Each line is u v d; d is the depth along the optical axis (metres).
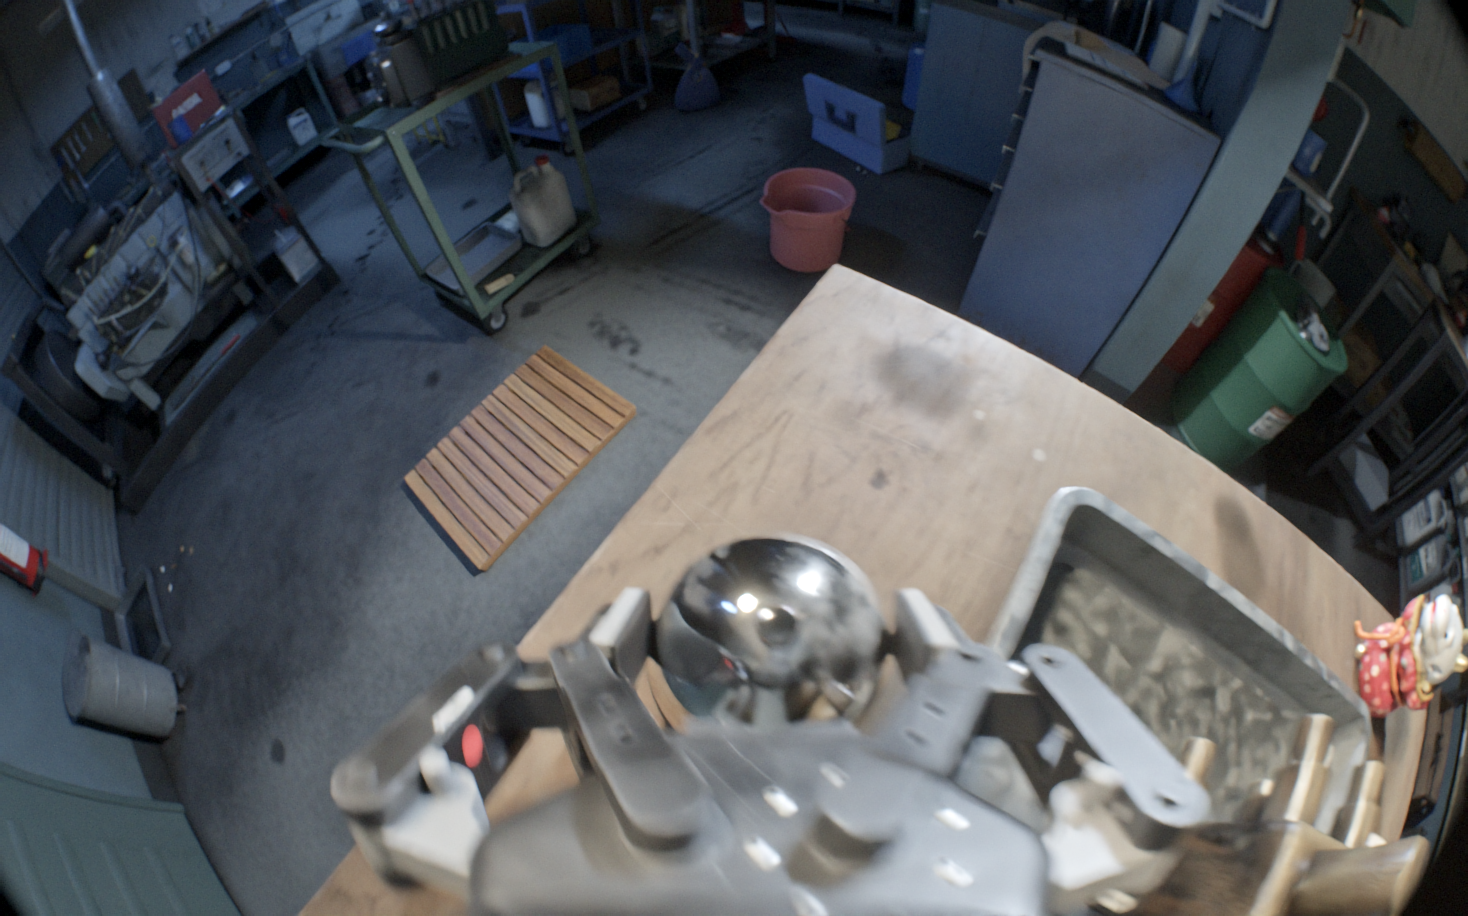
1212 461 1.098
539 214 1.532
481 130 2.216
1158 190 0.782
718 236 1.798
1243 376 0.906
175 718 0.847
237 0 1.794
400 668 1.017
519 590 1.127
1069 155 0.889
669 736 0.078
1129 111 0.711
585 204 2.001
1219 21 0.561
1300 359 0.701
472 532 1.178
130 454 1.417
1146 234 0.876
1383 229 0.572
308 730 0.905
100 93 0.696
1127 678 0.140
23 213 0.954
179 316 1.433
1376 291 0.669
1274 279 0.816
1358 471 0.794
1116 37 1.390
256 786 0.786
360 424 1.443
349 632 1.064
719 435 0.218
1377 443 0.992
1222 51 0.568
